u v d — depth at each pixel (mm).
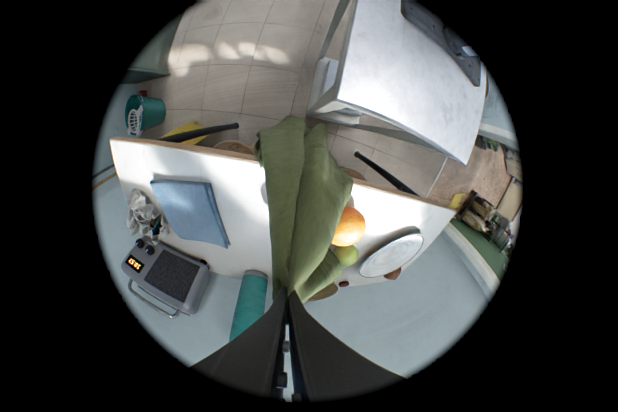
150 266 165
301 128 242
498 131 339
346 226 164
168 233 212
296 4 374
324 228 99
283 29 482
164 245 237
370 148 913
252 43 512
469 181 1164
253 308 212
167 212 174
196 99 639
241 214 204
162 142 144
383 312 314
